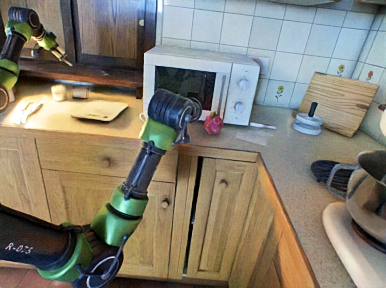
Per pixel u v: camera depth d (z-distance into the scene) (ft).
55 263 1.293
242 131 3.419
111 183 3.246
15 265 4.332
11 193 3.369
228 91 3.302
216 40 4.208
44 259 1.237
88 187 3.285
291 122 3.985
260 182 2.958
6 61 2.710
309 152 3.053
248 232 3.233
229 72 3.188
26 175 3.223
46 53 4.657
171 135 1.623
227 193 3.275
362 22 4.027
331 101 4.020
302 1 3.473
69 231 1.382
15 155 3.114
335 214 1.832
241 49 4.262
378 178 1.854
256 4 3.951
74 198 3.380
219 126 3.062
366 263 1.457
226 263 3.884
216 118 2.994
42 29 3.148
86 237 1.571
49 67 4.193
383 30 3.775
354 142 3.515
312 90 4.223
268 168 2.594
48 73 3.904
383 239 1.445
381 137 3.578
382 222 1.401
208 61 3.134
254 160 2.932
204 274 4.017
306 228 1.855
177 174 3.375
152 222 3.565
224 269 3.949
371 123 3.804
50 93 3.976
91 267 1.443
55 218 3.549
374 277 1.379
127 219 1.608
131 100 4.092
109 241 1.553
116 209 1.619
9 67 2.723
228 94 3.318
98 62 4.781
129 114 3.526
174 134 1.640
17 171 3.217
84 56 4.736
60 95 3.683
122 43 4.629
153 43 4.227
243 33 4.148
